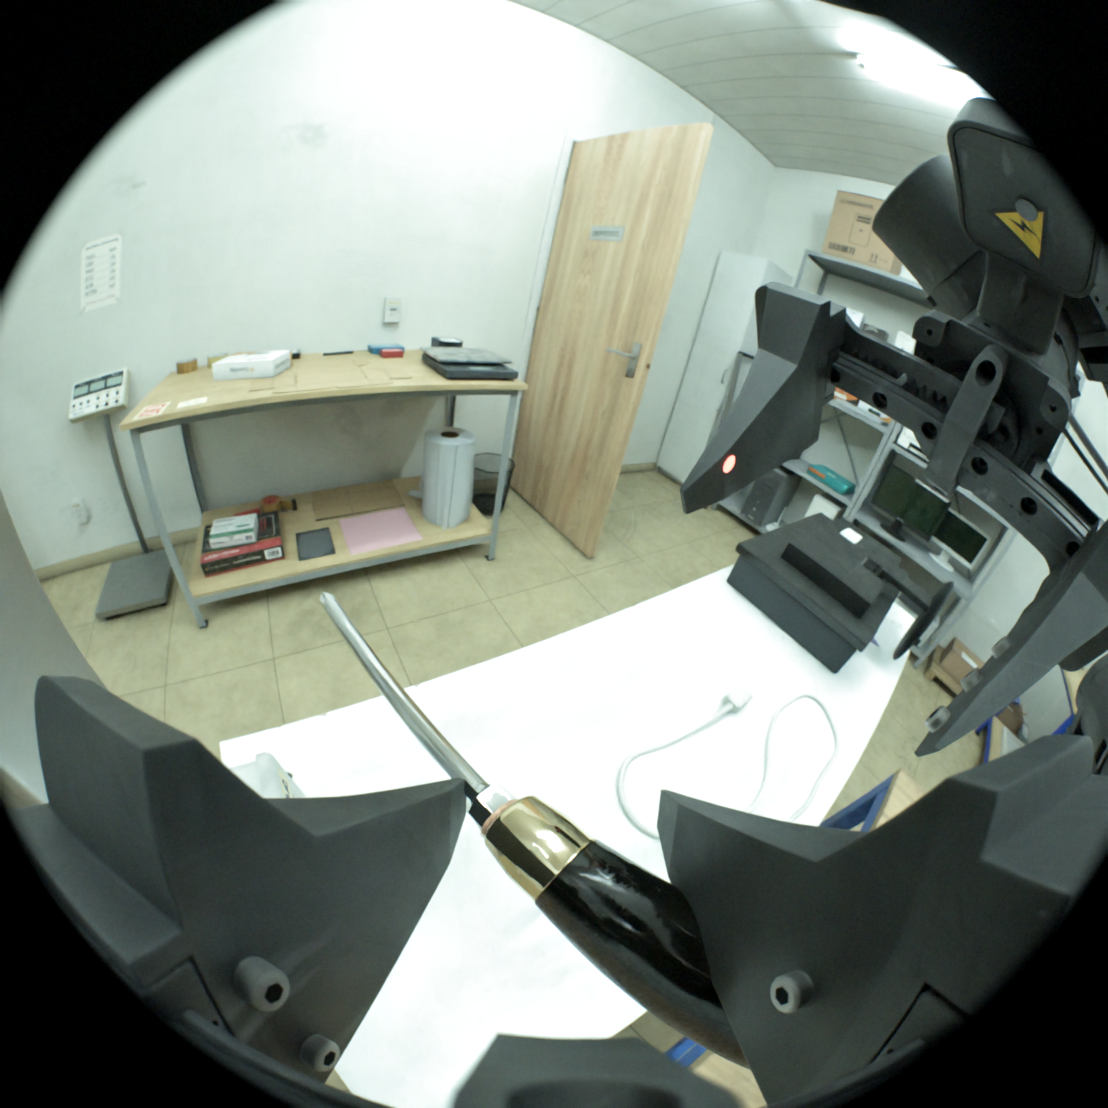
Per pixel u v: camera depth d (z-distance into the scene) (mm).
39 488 784
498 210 1495
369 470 1956
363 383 1124
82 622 916
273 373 1075
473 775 85
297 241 1120
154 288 837
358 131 936
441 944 216
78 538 1041
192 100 393
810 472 2291
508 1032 162
